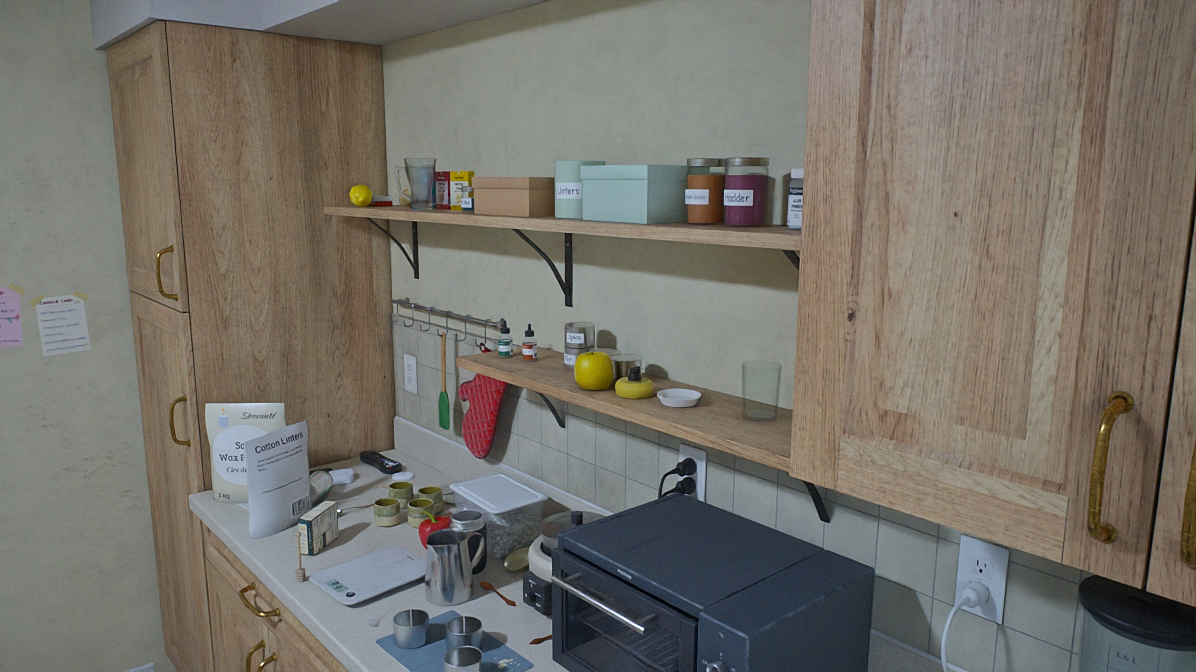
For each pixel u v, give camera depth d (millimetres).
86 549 2687
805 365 1024
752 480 1531
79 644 2712
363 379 2529
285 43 2242
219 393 2256
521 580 1757
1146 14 713
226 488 2157
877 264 939
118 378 2680
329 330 2436
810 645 1180
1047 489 823
